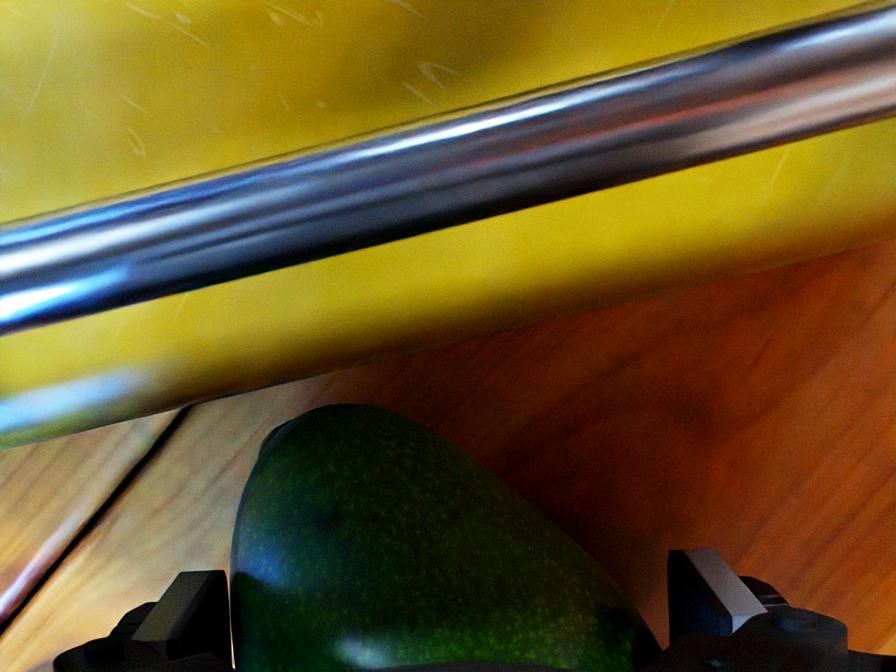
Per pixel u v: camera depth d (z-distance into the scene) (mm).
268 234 68
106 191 94
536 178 67
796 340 228
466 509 188
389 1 91
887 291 226
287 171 68
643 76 67
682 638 138
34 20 93
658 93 66
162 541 240
